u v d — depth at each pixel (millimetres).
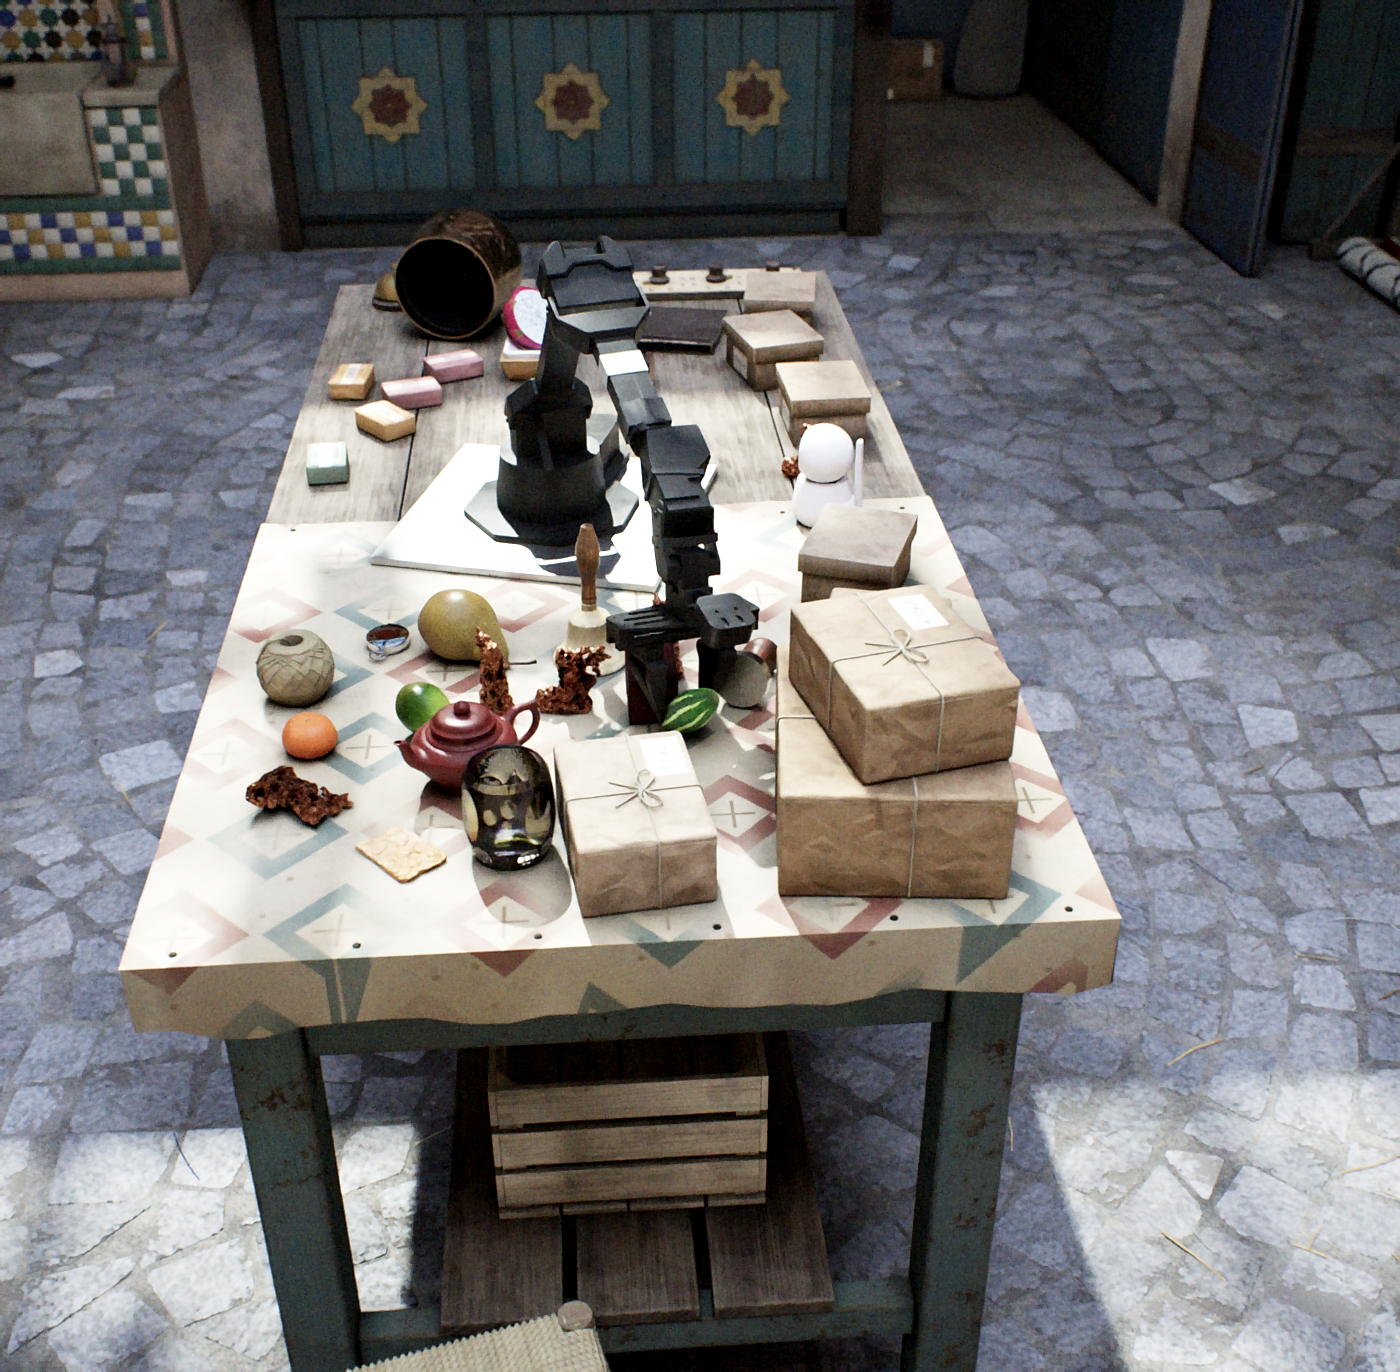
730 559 2051
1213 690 3279
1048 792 1631
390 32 5349
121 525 3923
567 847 1522
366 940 1450
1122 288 5326
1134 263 5538
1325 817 2924
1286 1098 2359
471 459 2281
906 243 5734
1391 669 3345
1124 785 3008
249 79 5413
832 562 1903
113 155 5045
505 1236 1908
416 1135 2313
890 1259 2128
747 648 1802
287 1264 1725
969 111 7344
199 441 4335
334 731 1685
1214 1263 2120
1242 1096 2363
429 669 1834
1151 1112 2339
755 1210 1938
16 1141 2303
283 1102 1608
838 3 5387
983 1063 1648
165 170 5080
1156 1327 2040
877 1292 1866
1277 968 2595
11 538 3872
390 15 5310
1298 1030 2477
